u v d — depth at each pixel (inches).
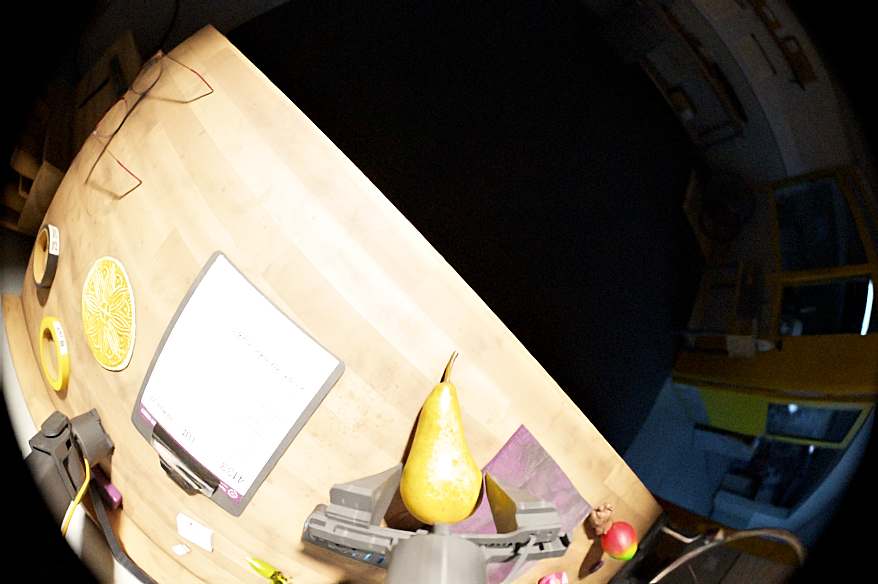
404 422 9.68
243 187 8.27
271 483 7.86
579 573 12.60
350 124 43.87
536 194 54.79
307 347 8.68
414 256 10.15
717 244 75.36
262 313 8.26
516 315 51.62
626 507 13.89
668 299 69.61
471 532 10.09
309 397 8.57
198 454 6.82
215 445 7.17
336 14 42.92
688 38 50.80
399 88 47.00
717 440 65.84
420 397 9.93
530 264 53.18
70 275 4.51
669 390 69.40
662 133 79.36
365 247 9.63
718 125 70.38
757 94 41.30
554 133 58.16
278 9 36.42
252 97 8.26
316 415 8.74
